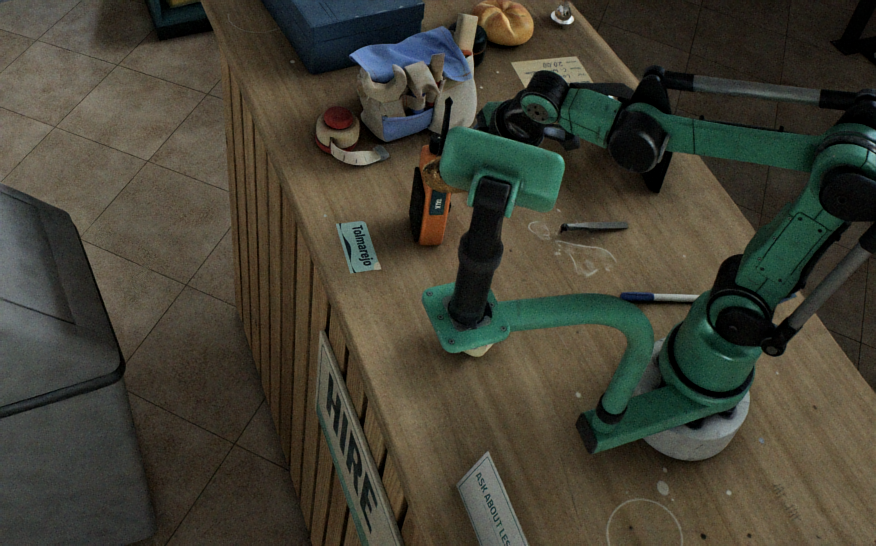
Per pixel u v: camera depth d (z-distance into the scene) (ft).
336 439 4.514
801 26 9.192
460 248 2.235
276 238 5.163
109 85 9.644
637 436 2.885
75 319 4.727
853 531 2.740
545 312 2.394
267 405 6.943
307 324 4.817
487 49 4.693
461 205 4.001
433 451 3.250
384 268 3.828
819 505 2.823
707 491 2.947
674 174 3.964
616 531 2.922
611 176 4.004
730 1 9.611
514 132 2.917
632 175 3.992
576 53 4.605
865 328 6.519
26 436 5.014
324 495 5.259
